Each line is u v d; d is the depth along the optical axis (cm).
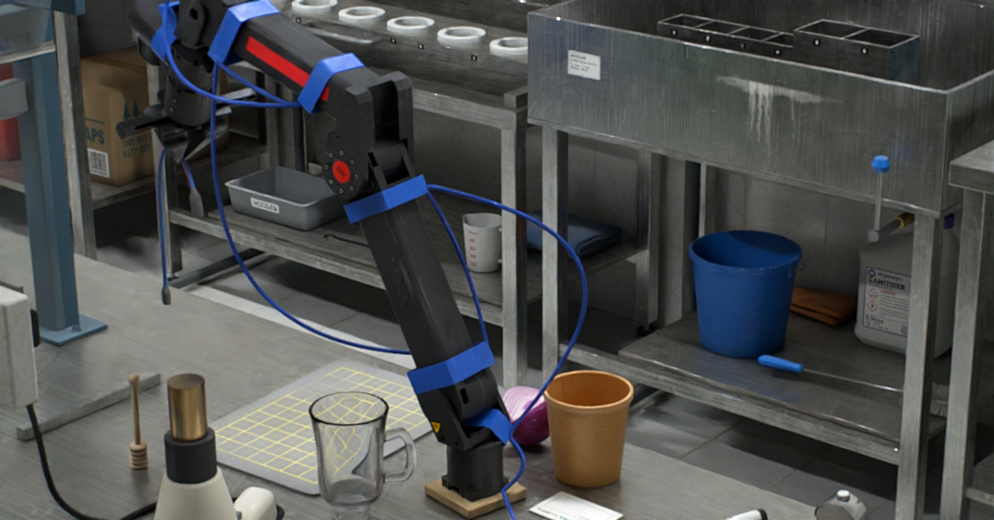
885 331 400.4
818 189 355.4
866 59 359.1
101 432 233.7
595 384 224.3
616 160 463.1
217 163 517.2
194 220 482.3
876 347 403.6
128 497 218.5
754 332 396.2
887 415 373.9
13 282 262.0
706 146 368.6
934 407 373.0
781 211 437.3
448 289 214.3
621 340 461.9
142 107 498.5
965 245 330.2
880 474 398.2
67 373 249.5
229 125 547.1
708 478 221.8
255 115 539.1
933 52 400.1
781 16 420.7
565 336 411.1
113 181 497.4
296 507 216.1
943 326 395.5
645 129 376.7
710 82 364.1
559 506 215.3
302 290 492.2
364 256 453.6
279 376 248.2
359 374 247.8
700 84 365.6
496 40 434.1
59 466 225.6
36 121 250.6
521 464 214.6
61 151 254.5
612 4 406.4
